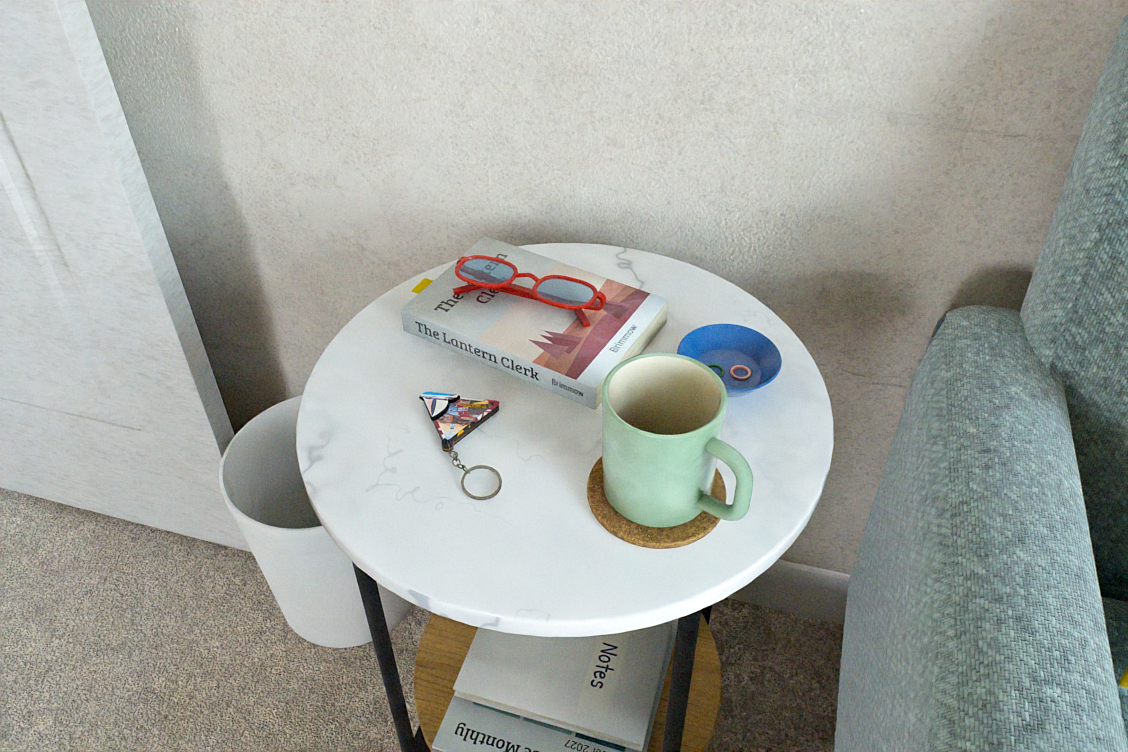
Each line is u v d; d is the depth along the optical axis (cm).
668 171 89.7
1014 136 78.0
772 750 110.8
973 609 57.0
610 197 93.6
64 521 139.9
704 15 79.2
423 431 71.4
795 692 116.4
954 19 73.6
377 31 89.4
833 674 118.1
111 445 125.4
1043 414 68.9
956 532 62.1
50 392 123.6
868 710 72.7
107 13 97.6
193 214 112.7
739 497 58.1
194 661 121.4
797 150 84.5
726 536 63.2
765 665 119.3
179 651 122.6
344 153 100.0
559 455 69.2
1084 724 50.7
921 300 90.5
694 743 94.2
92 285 104.7
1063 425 68.9
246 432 116.3
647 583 60.4
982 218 83.4
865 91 79.3
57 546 136.3
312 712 115.7
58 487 137.5
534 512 65.1
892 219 86.0
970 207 83.0
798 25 77.4
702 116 85.1
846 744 80.8
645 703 94.9
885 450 104.0
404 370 76.9
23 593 130.1
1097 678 53.1
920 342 93.6
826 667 118.9
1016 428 67.6
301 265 112.8
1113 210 66.9
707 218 91.8
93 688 118.8
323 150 100.6
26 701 117.6
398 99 93.6
